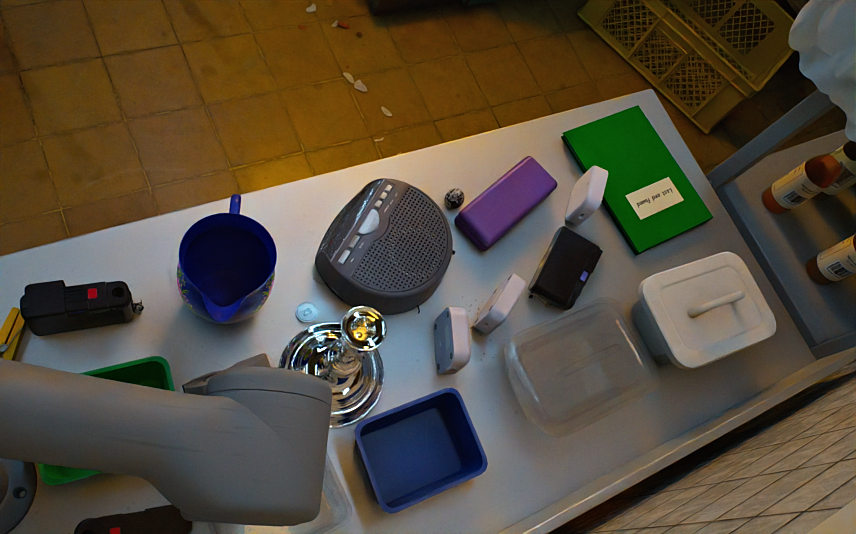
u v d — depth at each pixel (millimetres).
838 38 924
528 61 2287
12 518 667
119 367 714
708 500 649
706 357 897
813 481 547
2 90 1739
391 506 758
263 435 337
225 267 831
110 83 1830
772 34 2430
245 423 337
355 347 653
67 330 753
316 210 901
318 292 858
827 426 722
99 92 1812
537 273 938
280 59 2012
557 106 2247
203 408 334
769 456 712
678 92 2430
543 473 851
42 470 659
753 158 1158
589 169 990
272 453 335
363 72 2079
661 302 912
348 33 2119
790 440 741
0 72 1755
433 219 881
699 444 825
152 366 738
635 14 2514
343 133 1976
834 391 911
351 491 779
